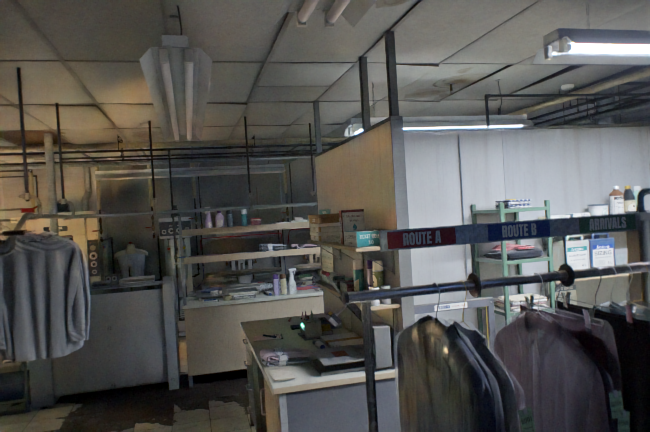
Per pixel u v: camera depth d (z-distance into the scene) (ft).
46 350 11.049
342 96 15.167
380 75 12.902
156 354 18.702
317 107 15.667
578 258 11.956
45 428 16.060
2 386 17.515
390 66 9.865
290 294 19.961
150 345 18.655
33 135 19.974
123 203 27.950
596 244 12.079
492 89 15.356
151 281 18.639
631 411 4.894
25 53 9.772
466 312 11.931
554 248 12.192
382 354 9.869
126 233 27.981
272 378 9.879
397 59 11.709
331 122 19.109
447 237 4.851
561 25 9.915
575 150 12.629
